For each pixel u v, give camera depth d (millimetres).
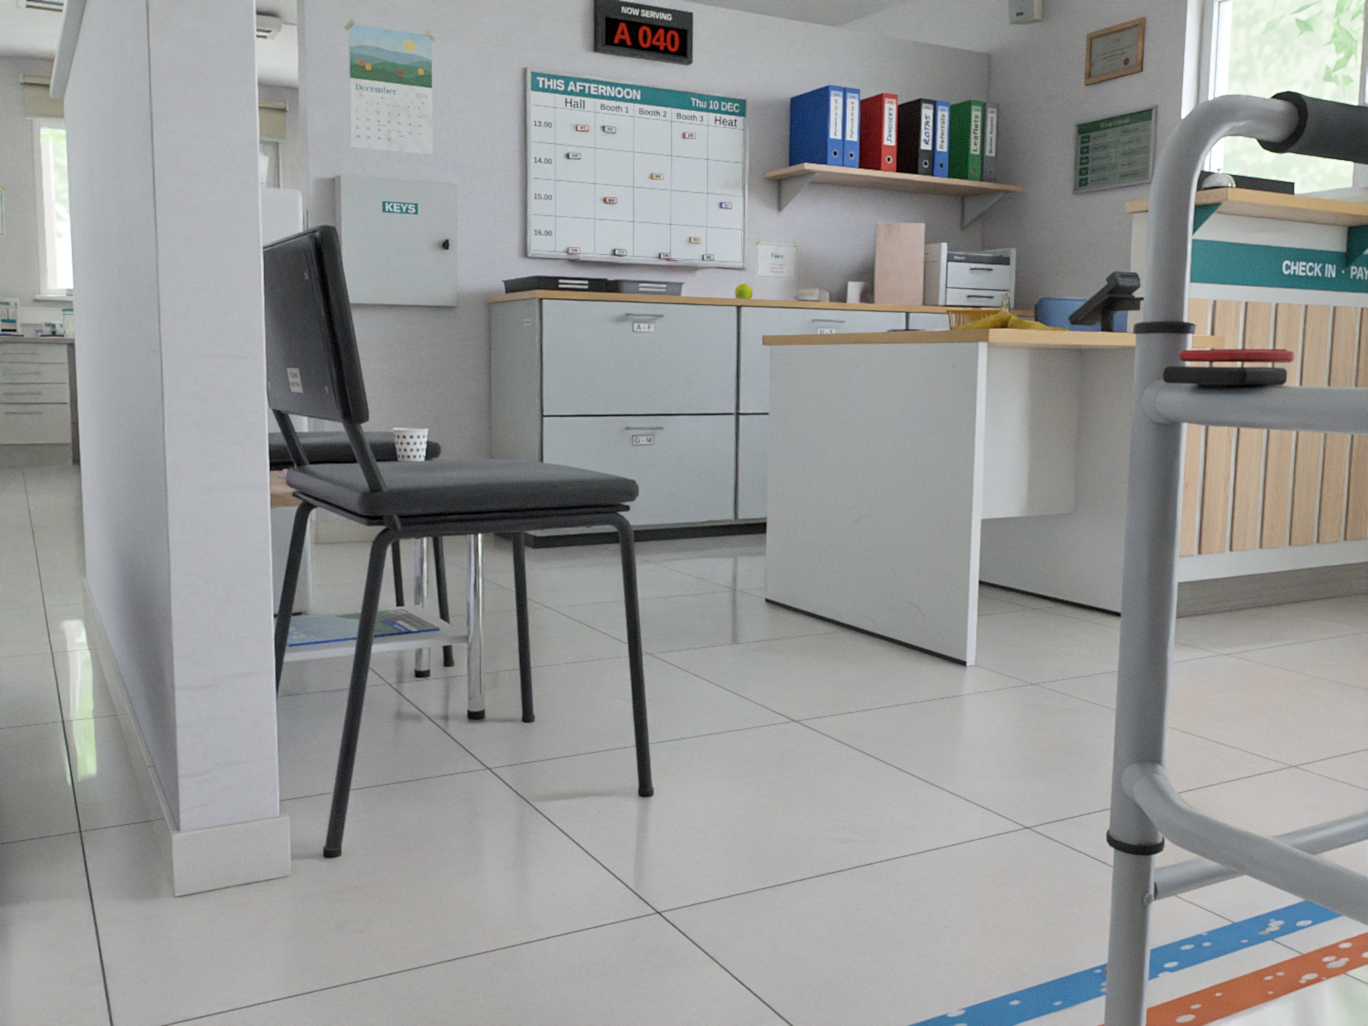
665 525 4603
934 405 2782
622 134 4840
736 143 5088
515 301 4427
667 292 4549
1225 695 2510
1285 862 610
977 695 2491
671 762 2052
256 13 6553
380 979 1320
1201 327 3177
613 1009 1264
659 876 1594
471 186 4587
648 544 4529
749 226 5178
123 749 2088
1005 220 5657
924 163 5279
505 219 4664
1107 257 5147
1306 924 1474
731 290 5170
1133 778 734
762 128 5156
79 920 1450
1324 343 3425
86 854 1644
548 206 4725
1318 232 3376
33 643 2855
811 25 5215
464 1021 1238
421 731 2209
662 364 4501
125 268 1790
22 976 1317
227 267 1473
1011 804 1871
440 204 4449
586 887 1559
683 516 4614
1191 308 3151
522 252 4711
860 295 5333
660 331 4482
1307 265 3360
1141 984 763
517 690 2492
